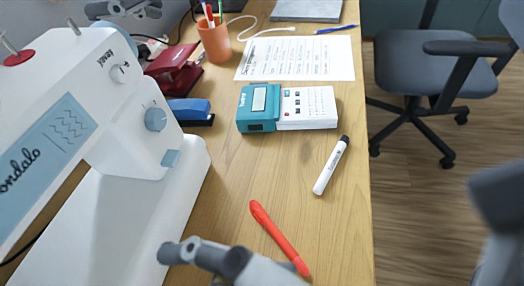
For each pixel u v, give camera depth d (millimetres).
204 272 366
